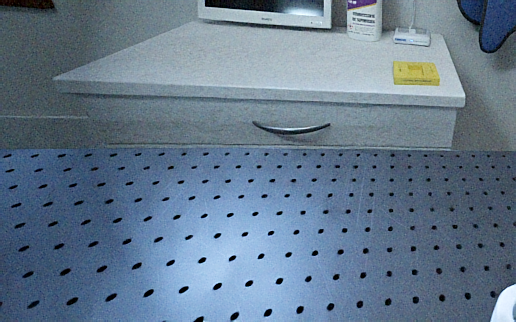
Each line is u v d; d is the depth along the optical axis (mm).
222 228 325
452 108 677
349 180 405
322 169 417
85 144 1051
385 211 368
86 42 927
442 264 318
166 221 326
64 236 305
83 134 1035
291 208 356
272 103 617
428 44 897
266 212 348
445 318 274
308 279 294
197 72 608
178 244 306
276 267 296
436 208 381
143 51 662
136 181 367
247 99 607
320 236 329
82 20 900
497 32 962
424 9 1008
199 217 334
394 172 429
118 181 365
